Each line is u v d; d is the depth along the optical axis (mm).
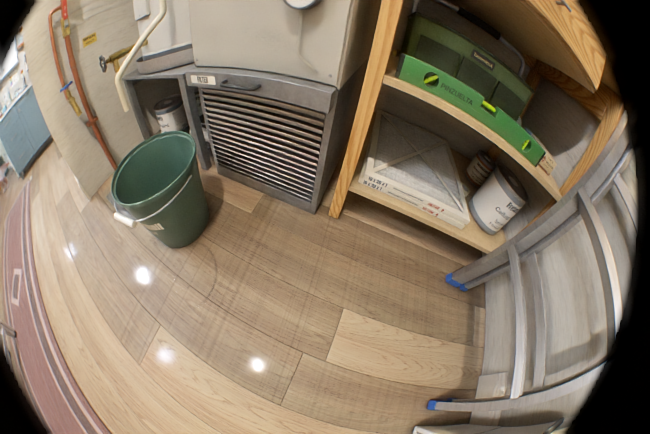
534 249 285
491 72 266
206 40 366
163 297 459
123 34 437
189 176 444
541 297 212
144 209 368
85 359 241
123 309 399
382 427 309
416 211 543
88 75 375
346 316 502
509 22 174
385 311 515
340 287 552
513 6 102
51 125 277
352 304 524
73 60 245
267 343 440
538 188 376
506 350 311
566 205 171
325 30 287
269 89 382
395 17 237
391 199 559
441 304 528
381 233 677
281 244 616
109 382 243
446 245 670
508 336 333
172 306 450
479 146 745
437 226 525
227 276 533
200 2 286
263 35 328
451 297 542
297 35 310
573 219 160
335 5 245
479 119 296
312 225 669
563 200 181
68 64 243
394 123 798
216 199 690
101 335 320
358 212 722
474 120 293
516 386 132
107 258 475
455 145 819
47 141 896
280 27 307
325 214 701
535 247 283
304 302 517
